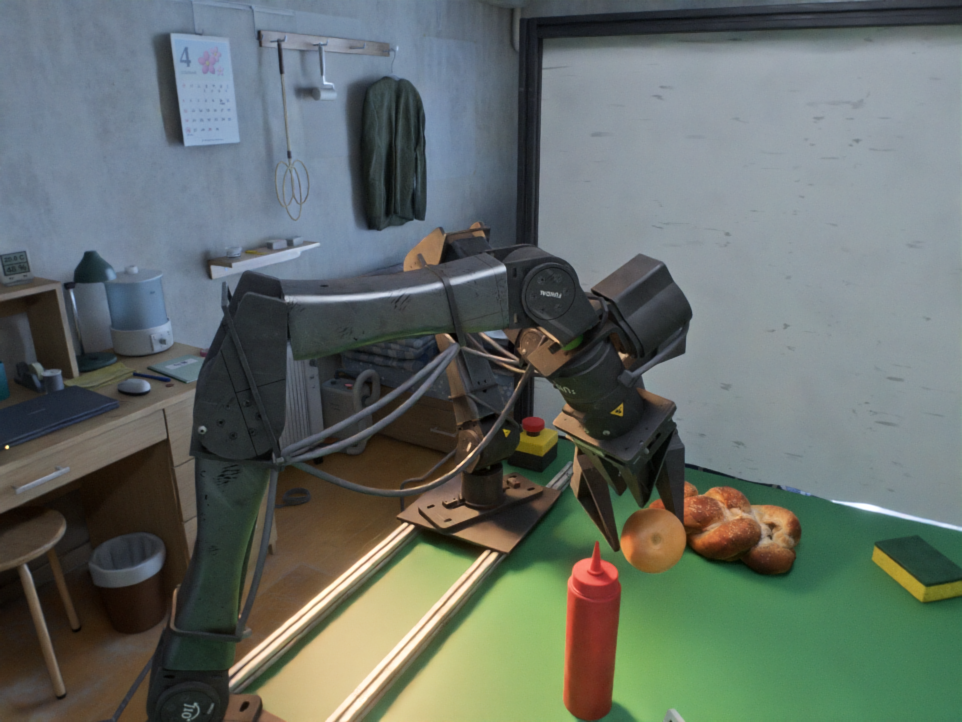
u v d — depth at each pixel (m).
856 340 1.075
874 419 1.104
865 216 1.020
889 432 1.100
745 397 1.188
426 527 1.051
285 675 0.810
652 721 0.749
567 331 0.581
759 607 0.918
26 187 2.096
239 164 2.765
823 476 1.160
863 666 0.819
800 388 1.148
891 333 1.056
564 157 1.218
